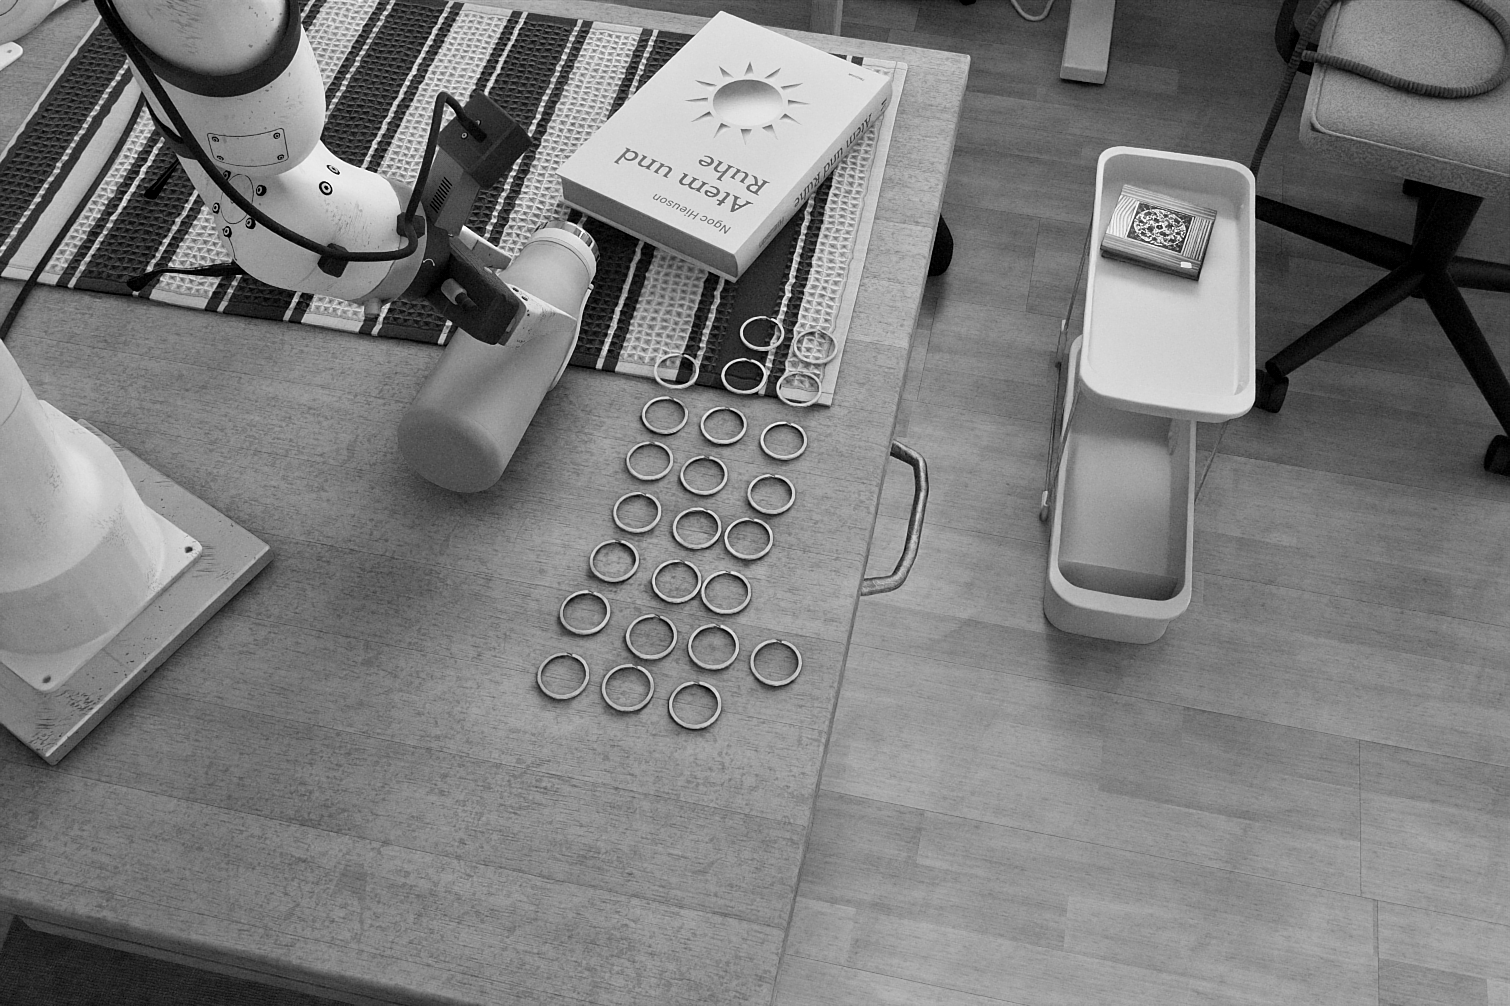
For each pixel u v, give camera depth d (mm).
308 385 1061
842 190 1173
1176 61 2432
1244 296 1718
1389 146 1651
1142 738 1737
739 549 984
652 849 865
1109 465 1956
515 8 1306
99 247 1135
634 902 847
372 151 1197
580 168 1141
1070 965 1585
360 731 907
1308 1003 1562
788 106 1183
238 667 931
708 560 979
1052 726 1745
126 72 1251
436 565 975
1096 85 2396
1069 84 2397
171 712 913
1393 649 1806
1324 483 1947
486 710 915
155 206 1160
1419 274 2000
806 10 2502
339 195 836
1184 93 2387
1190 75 2412
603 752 900
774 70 1208
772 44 1227
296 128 769
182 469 1019
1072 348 1942
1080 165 2289
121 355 1077
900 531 1901
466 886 851
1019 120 2347
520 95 1236
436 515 998
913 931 1605
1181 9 2510
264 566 971
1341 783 1705
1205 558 1880
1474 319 1975
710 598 962
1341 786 1703
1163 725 1747
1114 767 1716
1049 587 1792
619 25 1289
